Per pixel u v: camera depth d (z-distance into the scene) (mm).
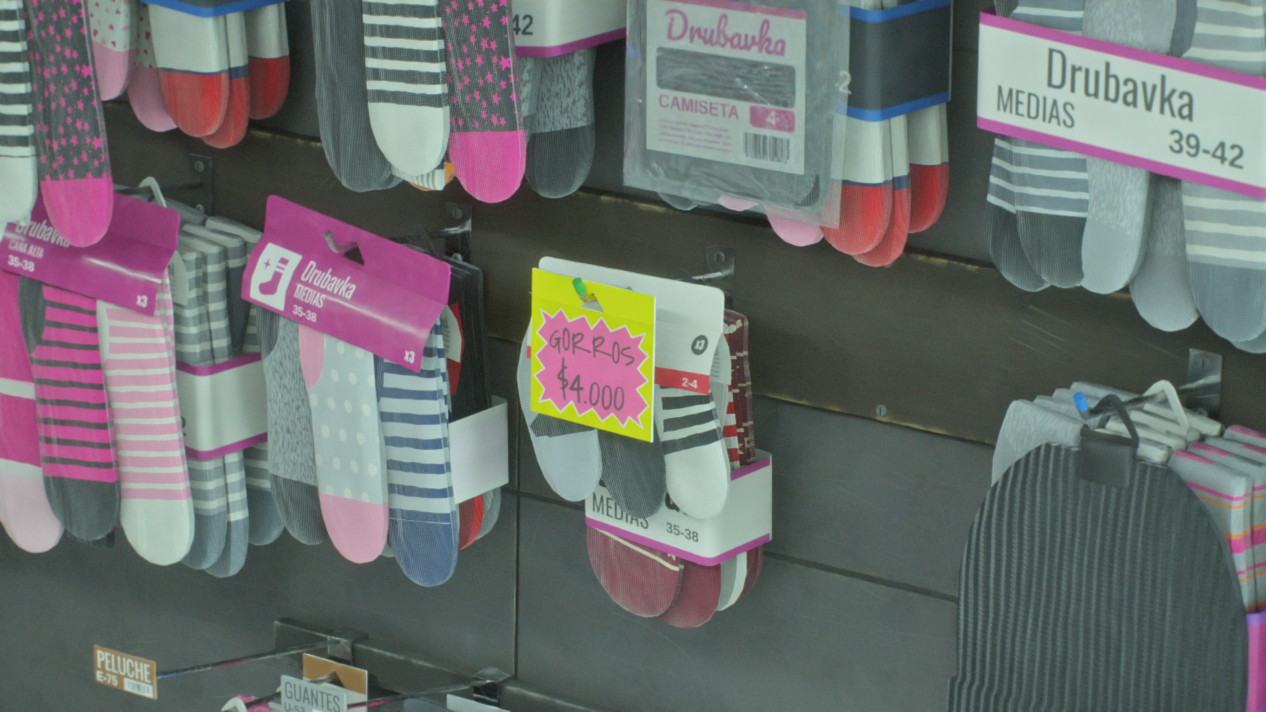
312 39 2819
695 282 2597
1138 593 2326
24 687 3149
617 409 2507
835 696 2665
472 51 2517
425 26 2530
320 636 2896
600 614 2774
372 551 2682
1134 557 2321
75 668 3109
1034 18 2283
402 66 2551
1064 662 2367
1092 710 2365
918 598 2607
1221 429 2398
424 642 2880
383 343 2629
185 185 2873
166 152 2908
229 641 3000
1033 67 2286
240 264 2820
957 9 2490
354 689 2873
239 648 2995
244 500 2841
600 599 2771
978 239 2518
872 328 2563
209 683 3023
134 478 2796
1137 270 2296
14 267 2795
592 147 2593
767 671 2696
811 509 2643
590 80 2582
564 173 2593
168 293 2760
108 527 2810
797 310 2596
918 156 2468
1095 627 2349
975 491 2561
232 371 2808
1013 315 2496
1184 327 2304
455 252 2759
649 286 2527
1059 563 2356
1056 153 2292
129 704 3081
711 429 2529
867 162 2410
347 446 2677
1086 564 2343
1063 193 2295
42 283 2792
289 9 2826
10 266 2797
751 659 2702
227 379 2805
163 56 2747
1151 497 2309
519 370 2588
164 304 2762
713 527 2572
